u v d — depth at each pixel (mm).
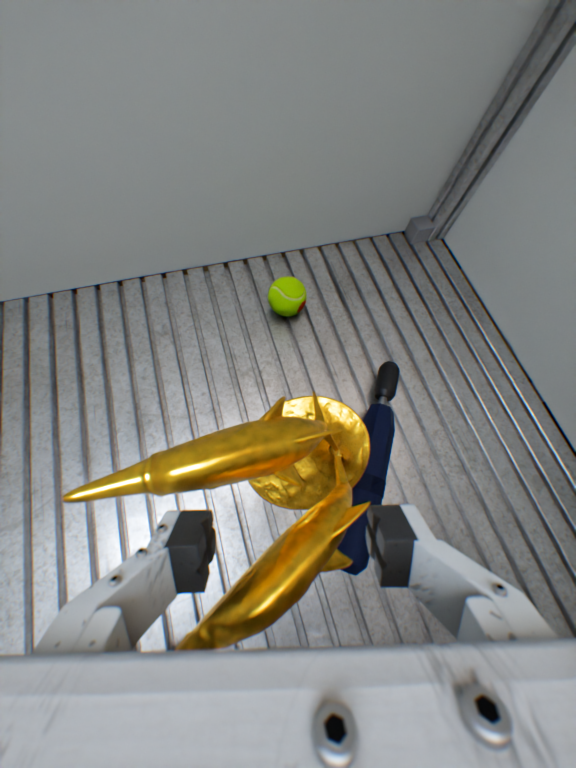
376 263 608
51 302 531
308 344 528
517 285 517
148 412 463
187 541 85
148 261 527
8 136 326
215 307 555
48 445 435
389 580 88
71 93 310
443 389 516
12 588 371
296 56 336
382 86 387
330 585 398
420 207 598
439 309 578
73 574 381
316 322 546
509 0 344
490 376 533
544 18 362
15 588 371
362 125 424
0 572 376
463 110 446
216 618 78
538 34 372
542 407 518
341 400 496
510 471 473
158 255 522
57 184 381
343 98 387
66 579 379
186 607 377
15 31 264
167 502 419
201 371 494
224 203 470
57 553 389
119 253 496
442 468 471
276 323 539
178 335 516
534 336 511
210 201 461
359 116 412
